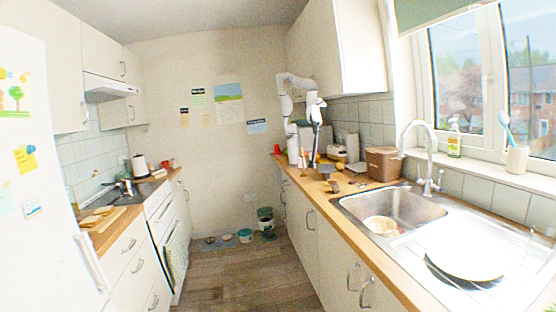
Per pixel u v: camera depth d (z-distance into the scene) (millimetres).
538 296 265
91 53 1100
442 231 600
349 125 1782
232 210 2494
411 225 963
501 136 703
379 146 1283
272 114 2403
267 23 2156
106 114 1602
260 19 2027
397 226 966
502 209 592
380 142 1387
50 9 678
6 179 333
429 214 846
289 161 1857
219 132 2321
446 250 525
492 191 637
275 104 2391
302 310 1348
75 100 958
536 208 457
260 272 1812
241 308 1409
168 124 2194
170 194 1779
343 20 1093
